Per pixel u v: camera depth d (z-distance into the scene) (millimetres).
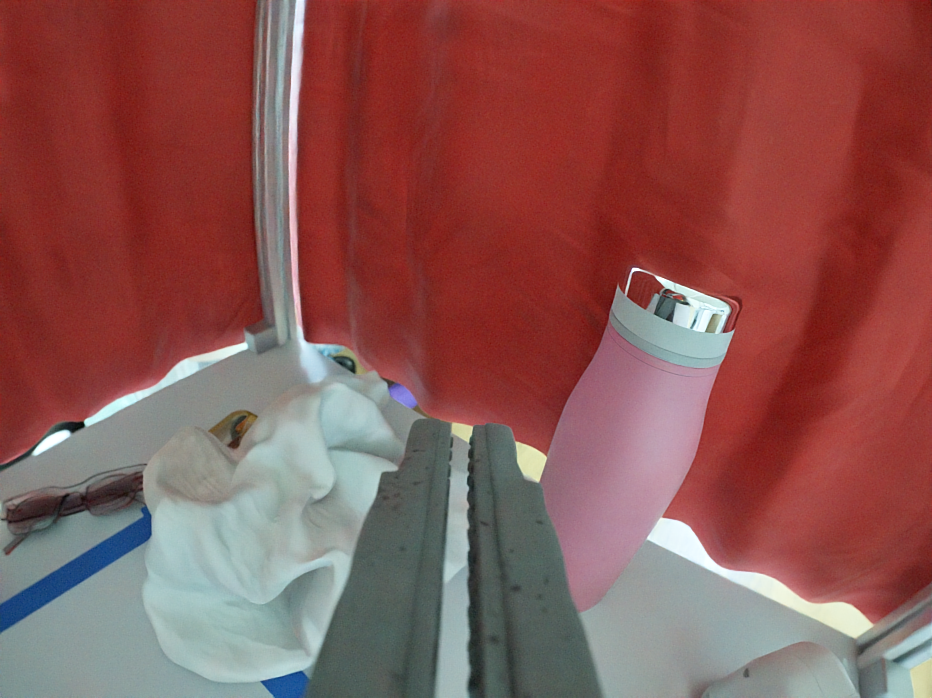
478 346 355
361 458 280
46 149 214
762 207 188
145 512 259
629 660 212
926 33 95
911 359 154
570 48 218
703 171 197
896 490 174
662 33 177
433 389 388
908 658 153
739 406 248
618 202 246
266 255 419
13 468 251
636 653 216
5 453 251
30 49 170
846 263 167
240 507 196
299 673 190
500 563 63
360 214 373
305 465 231
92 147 245
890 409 170
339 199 401
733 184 188
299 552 184
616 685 198
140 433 327
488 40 232
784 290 203
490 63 241
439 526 72
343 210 405
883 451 179
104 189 269
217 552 175
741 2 139
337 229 419
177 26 255
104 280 305
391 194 346
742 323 224
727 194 193
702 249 214
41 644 152
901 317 147
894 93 118
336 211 409
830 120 147
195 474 219
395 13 263
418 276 360
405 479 86
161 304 380
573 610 52
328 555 182
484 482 89
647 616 240
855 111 137
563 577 59
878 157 136
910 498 167
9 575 177
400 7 259
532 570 60
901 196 129
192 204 360
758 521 240
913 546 181
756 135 170
